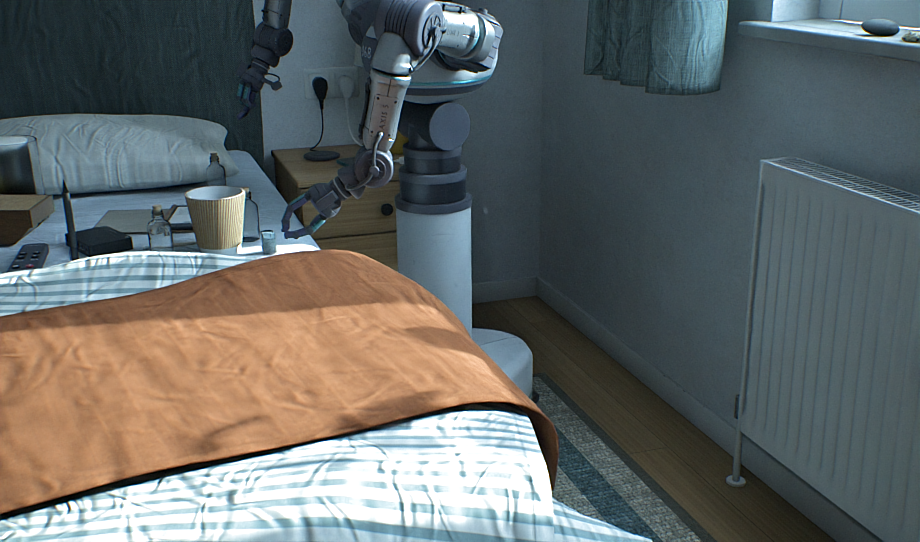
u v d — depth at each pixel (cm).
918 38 167.7
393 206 266.1
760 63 209.7
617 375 274.6
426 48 160.5
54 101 263.8
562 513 103.8
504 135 313.5
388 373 120.9
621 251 275.2
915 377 166.0
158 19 265.6
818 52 193.3
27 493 97.5
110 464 101.8
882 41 172.0
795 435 196.7
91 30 261.6
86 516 94.9
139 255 155.4
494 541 93.5
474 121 309.1
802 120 199.3
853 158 187.4
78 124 234.7
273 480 97.8
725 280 229.8
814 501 207.8
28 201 198.6
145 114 271.2
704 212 234.7
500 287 327.3
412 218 204.1
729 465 230.2
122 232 203.1
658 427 246.9
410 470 99.4
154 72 268.9
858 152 186.0
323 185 166.3
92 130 231.8
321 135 292.5
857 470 181.6
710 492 219.7
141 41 265.8
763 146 211.5
